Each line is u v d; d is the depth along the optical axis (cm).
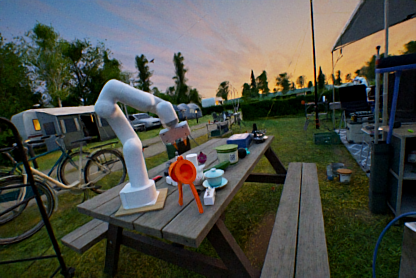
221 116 678.5
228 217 184.6
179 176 66.4
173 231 60.4
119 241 117.7
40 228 206.3
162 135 83.3
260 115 1019.8
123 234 117.3
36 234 198.6
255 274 72.4
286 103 934.9
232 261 72.5
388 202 153.3
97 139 1362.5
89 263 148.4
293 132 556.1
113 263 124.3
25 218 243.8
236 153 117.0
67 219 224.9
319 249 79.1
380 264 107.9
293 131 569.9
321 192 203.6
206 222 62.8
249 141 164.7
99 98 70.6
